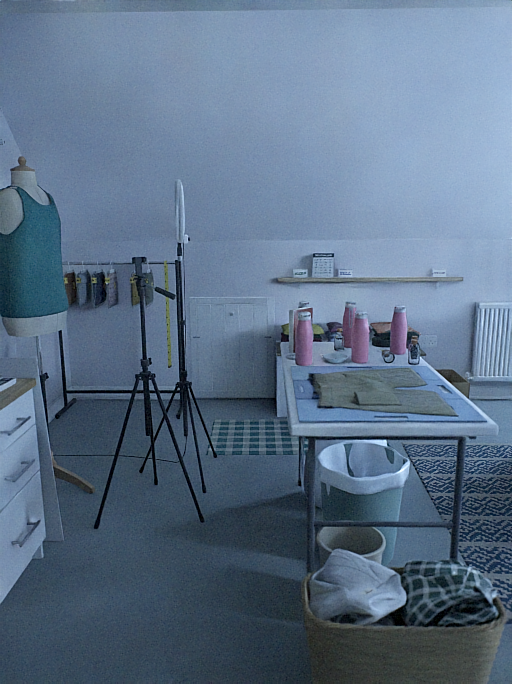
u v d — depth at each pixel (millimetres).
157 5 2643
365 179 3627
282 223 3962
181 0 2585
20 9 2684
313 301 4192
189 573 2189
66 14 2781
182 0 2585
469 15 2768
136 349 4293
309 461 1786
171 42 2892
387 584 1643
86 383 4357
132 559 2282
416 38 2865
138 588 2101
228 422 3828
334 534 2039
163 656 1772
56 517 2377
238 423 3810
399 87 3090
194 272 4163
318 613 1573
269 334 4237
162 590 2089
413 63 2975
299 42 2887
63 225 3997
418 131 3324
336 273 4146
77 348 4300
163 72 3029
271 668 1721
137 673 1706
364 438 1767
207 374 4311
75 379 4352
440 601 1484
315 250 4113
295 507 2688
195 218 3929
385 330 3829
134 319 4245
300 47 2908
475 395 4305
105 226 4002
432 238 4076
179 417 3900
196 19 2795
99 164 3545
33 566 2240
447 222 3941
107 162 3532
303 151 3449
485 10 2748
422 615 1497
